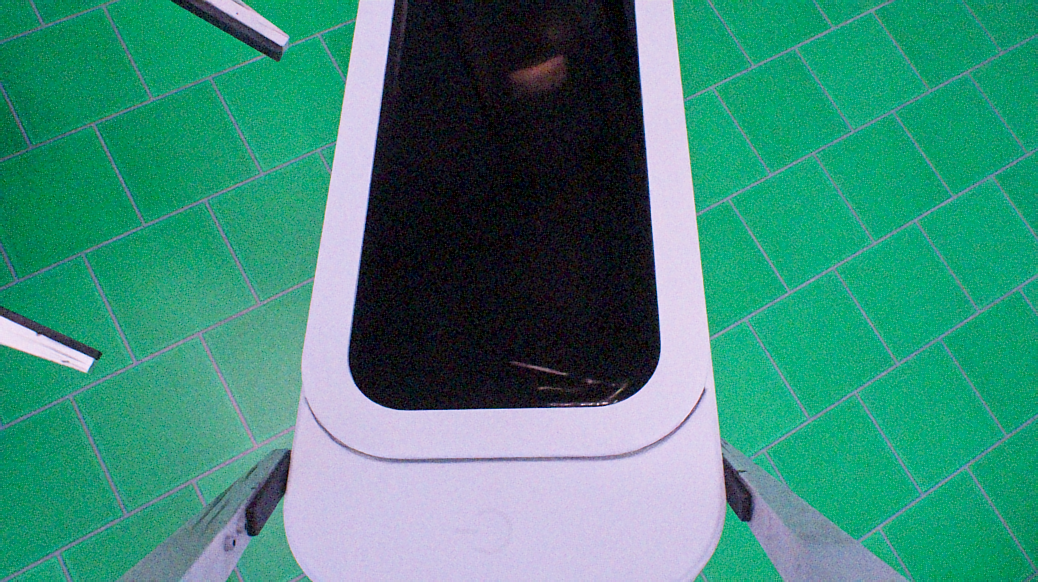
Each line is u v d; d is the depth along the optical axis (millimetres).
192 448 325
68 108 356
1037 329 395
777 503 145
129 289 339
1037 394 386
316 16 386
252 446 329
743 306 376
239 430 330
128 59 366
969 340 388
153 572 122
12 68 358
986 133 423
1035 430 380
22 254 336
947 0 444
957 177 413
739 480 161
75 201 345
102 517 314
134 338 333
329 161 367
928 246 399
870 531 356
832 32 427
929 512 362
